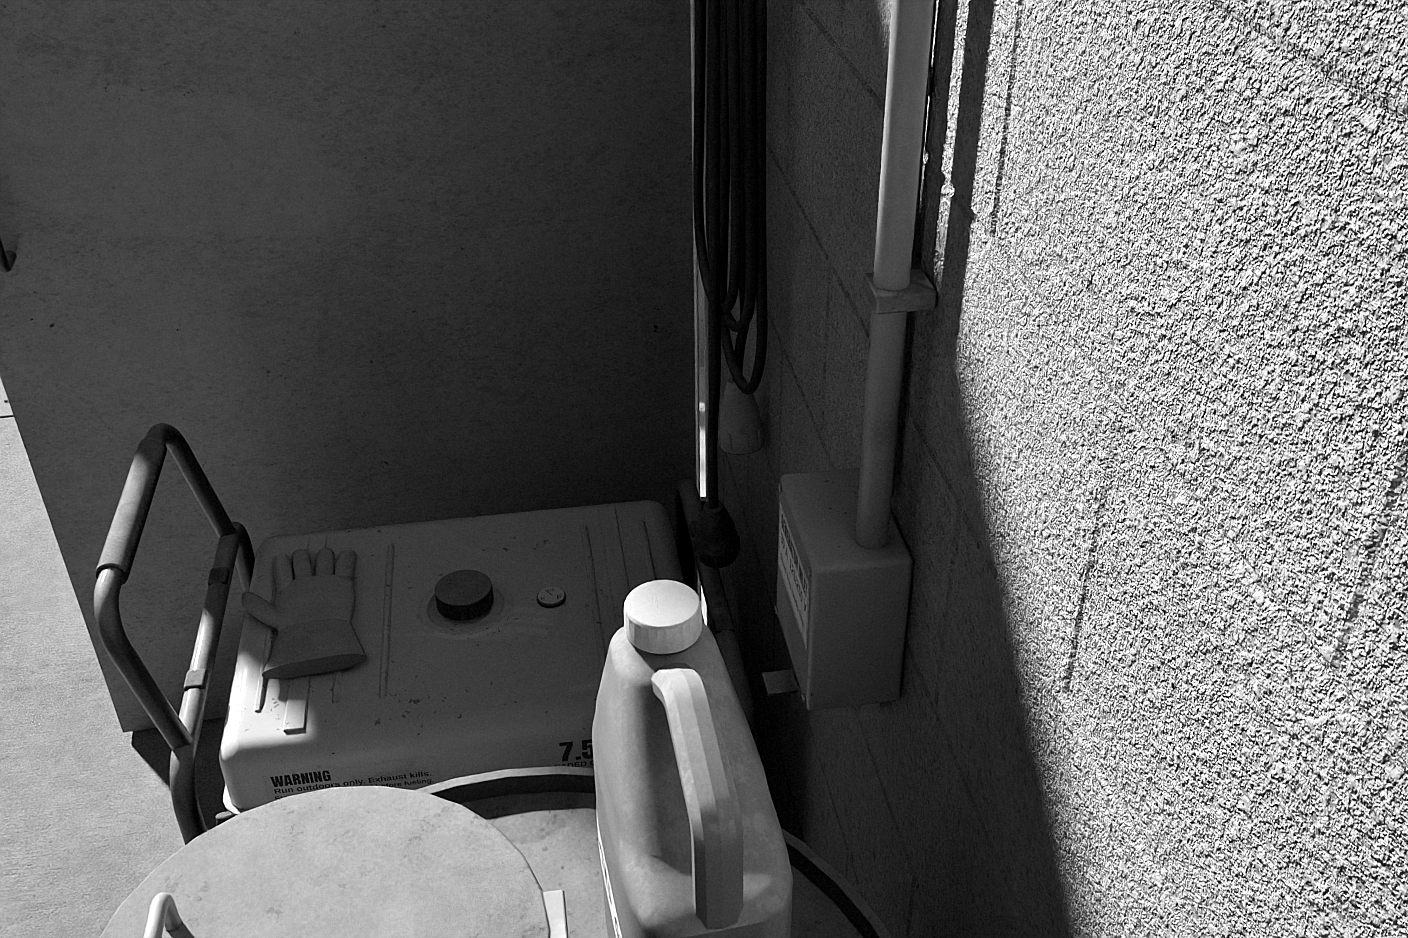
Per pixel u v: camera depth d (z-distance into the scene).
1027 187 0.798
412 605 1.766
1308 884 0.564
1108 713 0.752
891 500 1.168
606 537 1.878
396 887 0.863
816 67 1.291
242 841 0.895
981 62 0.853
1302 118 0.518
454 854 0.885
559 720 1.607
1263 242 0.553
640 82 1.955
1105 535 0.733
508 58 1.895
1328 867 0.548
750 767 0.868
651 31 1.918
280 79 1.843
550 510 1.941
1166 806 0.690
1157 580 0.676
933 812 1.130
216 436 2.117
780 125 1.484
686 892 0.826
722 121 1.517
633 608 0.884
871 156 1.128
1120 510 0.711
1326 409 0.520
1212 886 0.649
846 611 1.125
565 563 1.836
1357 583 0.511
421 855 0.884
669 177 2.046
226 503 2.186
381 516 2.265
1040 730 0.860
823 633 1.135
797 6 1.346
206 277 1.973
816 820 1.661
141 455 1.664
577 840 1.113
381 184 1.954
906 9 0.870
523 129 1.955
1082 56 0.706
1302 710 0.556
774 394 1.671
